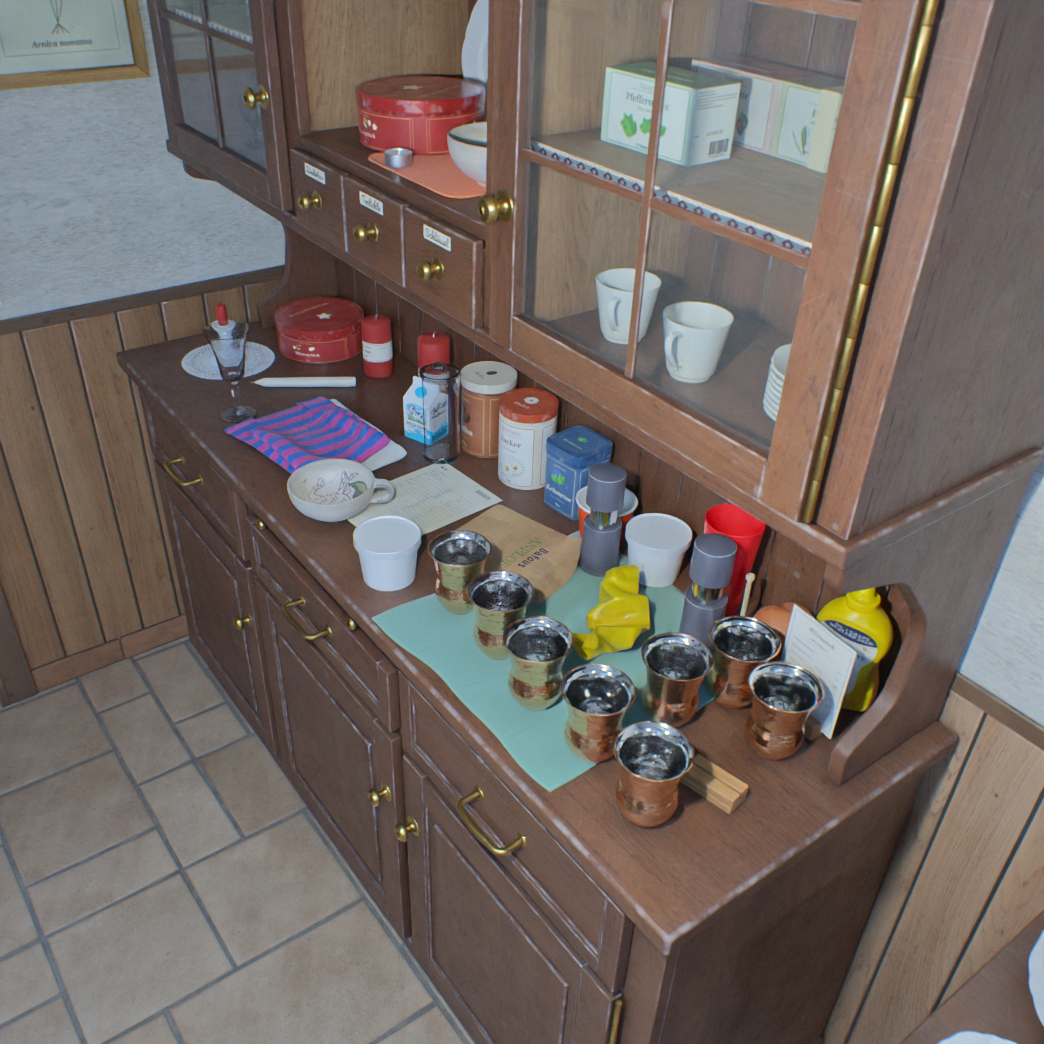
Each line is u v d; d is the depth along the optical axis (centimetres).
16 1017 185.5
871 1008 164.2
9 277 203.5
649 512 165.3
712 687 130.9
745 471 95.7
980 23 67.1
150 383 202.7
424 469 179.2
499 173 111.5
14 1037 182.3
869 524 92.4
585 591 152.0
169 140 192.2
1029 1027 106.2
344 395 201.5
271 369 209.9
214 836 220.0
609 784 121.2
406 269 136.1
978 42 67.6
